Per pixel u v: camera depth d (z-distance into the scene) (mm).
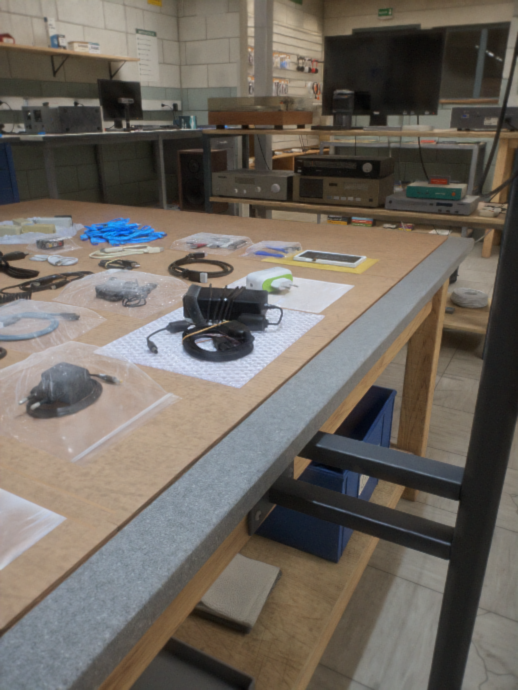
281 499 638
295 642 969
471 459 509
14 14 3899
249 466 480
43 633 326
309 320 788
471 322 2513
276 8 6921
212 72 5392
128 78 4956
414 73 2460
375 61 2521
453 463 1742
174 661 932
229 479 463
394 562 1359
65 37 4299
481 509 522
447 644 597
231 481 460
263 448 505
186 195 3115
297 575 1109
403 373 2345
